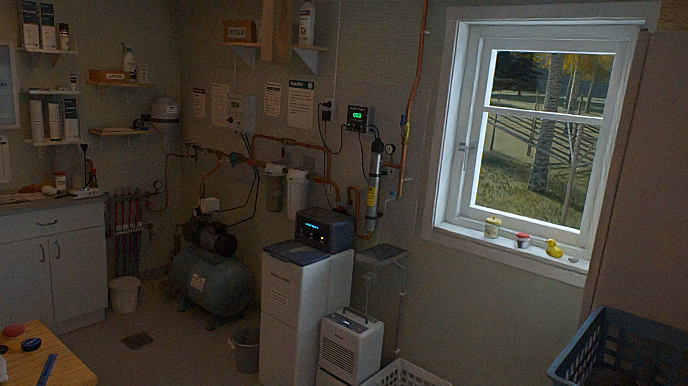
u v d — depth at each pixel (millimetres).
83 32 3140
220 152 3345
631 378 1358
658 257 1319
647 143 1299
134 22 3376
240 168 3383
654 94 1274
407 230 2552
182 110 3774
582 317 1471
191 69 3596
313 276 2438
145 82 3358
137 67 3458
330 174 2848
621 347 1370
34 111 2896
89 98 3254
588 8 1871
